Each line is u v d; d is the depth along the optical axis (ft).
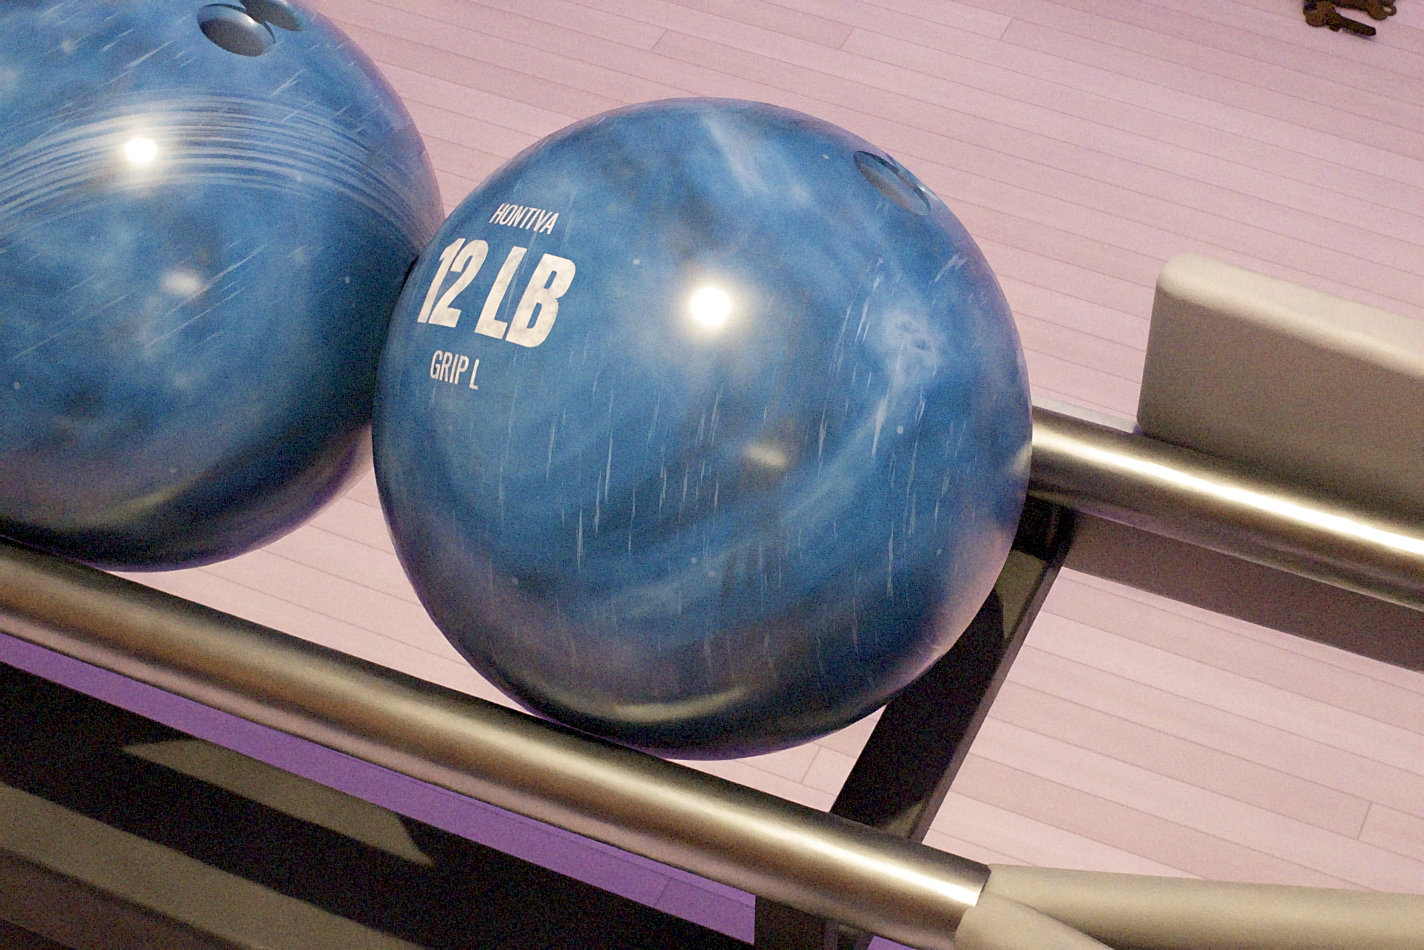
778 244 3.051
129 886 3.546
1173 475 3.547
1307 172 6.254
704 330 3.006
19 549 3.418
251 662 3.294
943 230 3.198
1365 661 5.310
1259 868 4.987
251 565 5.433
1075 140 6.312
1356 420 3.471
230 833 3.604
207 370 3.261
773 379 3.004
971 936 3.035
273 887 3.549
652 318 3.013
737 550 3.017
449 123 6.320
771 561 3.027
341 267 3.326
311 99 3.346
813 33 6.555
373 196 3.371
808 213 3.084
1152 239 6.095
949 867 3.072
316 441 3.386
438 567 3.166
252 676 3.289
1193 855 5.005
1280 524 3.504
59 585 3.374
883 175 3.241
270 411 3.319
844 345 3.032
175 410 3.270
